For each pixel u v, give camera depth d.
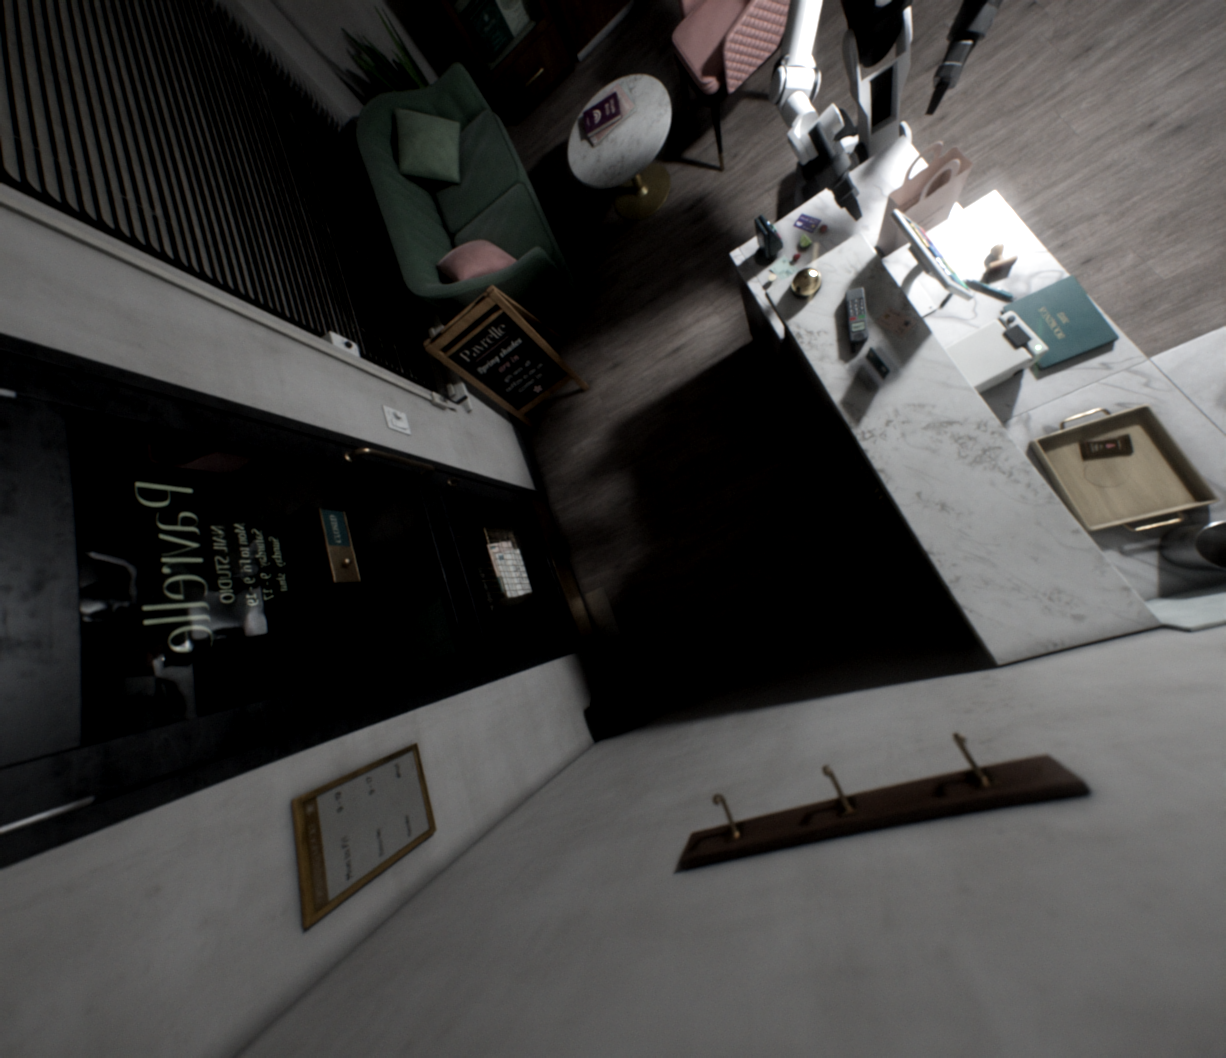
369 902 1.053
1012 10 2.224
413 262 2.498
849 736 0.989
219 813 0.909
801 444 2.320
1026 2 2.208
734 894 0.625
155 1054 0.756
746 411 2.451
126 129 1.538
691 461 2.534
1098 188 2.006
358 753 1.165
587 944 0.653
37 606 0.849
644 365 2.722
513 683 1.794
